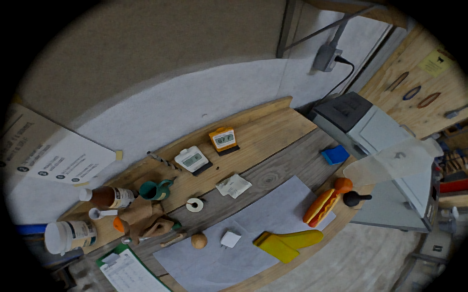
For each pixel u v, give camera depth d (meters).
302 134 0.439
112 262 0.180
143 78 0.141
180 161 0.282
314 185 0.347
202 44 0.138
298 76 0.368
